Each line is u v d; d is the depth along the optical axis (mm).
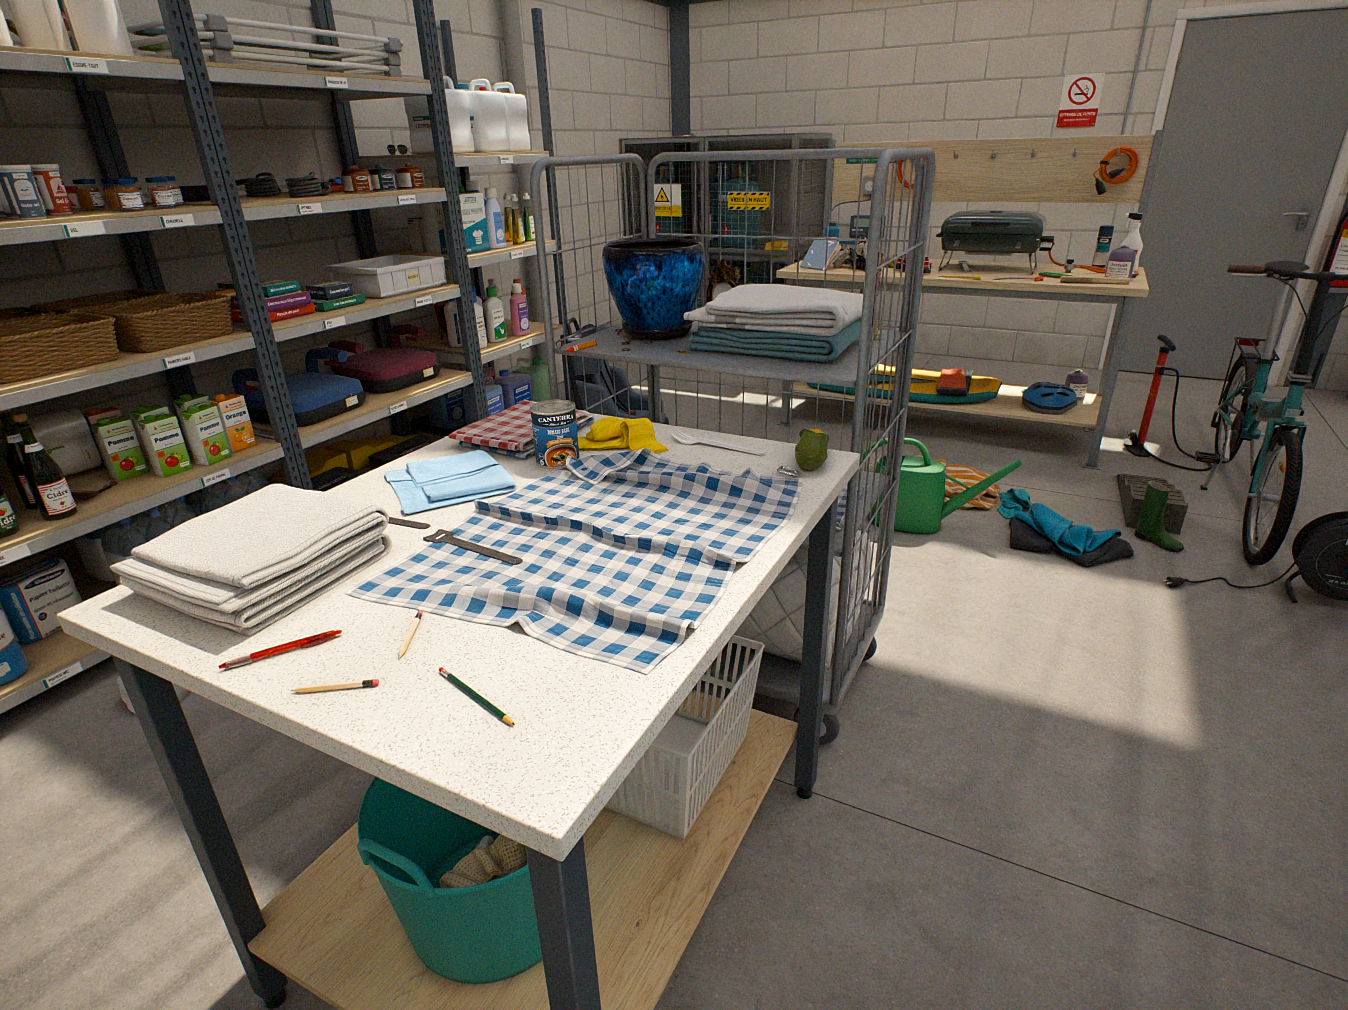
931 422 4319
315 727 824
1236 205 4530
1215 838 1729
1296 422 2714
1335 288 4311
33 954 1546
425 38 2967
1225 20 4237
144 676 1096
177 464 2481
